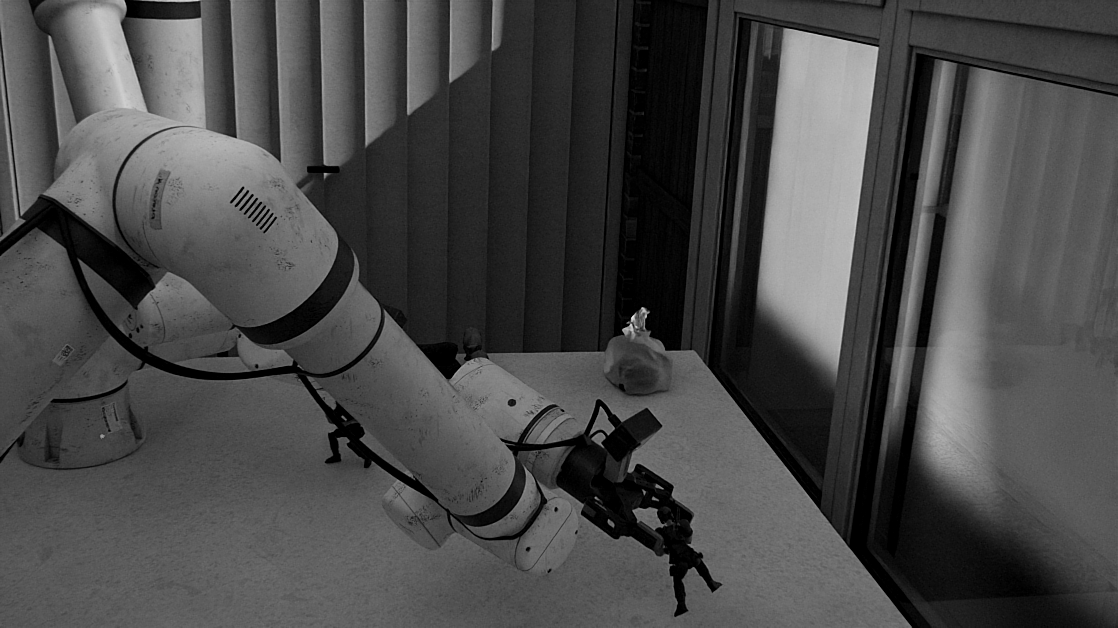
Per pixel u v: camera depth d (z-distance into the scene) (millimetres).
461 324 4153
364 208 3957
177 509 1689
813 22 2269
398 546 1613
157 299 1523
